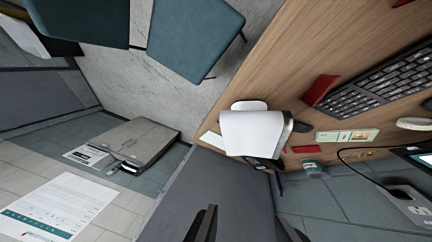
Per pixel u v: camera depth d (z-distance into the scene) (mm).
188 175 611
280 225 61
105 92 1769
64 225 992
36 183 1140
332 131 379
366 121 328
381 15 191
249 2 633
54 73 1332
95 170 1391
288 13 220
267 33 250
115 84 1544
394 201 318
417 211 282
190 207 497
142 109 1822
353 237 357
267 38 256
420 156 235
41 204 1043
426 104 252
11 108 1219
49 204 1058
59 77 1390
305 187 563
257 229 514
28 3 262
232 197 594
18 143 1354
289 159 585
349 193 424
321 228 429
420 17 182
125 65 1240
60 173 1261
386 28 199
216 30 445
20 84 1170
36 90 1294
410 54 205
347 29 213
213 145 716
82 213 1080
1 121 1217
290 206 567
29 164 1237
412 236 285
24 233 897
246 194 633
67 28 334
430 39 188
